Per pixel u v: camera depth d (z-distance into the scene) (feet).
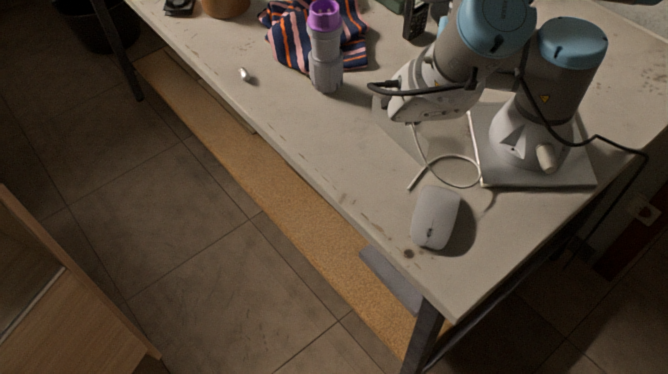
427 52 1.716
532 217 2.389
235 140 5.200
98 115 6.347
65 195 5.611
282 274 4.967
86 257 5.130
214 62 3.116
